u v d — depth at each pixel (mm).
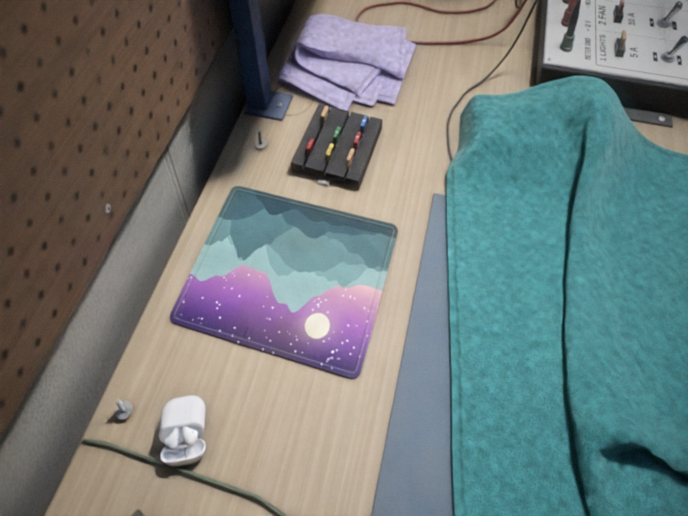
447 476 532
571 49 802
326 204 724
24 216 439
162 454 542
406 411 568
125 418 570
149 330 631
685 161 735
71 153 479
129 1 523
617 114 701
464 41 894
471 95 830
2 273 426
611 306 616
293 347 611
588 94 701
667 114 791
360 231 695
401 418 564
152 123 594
